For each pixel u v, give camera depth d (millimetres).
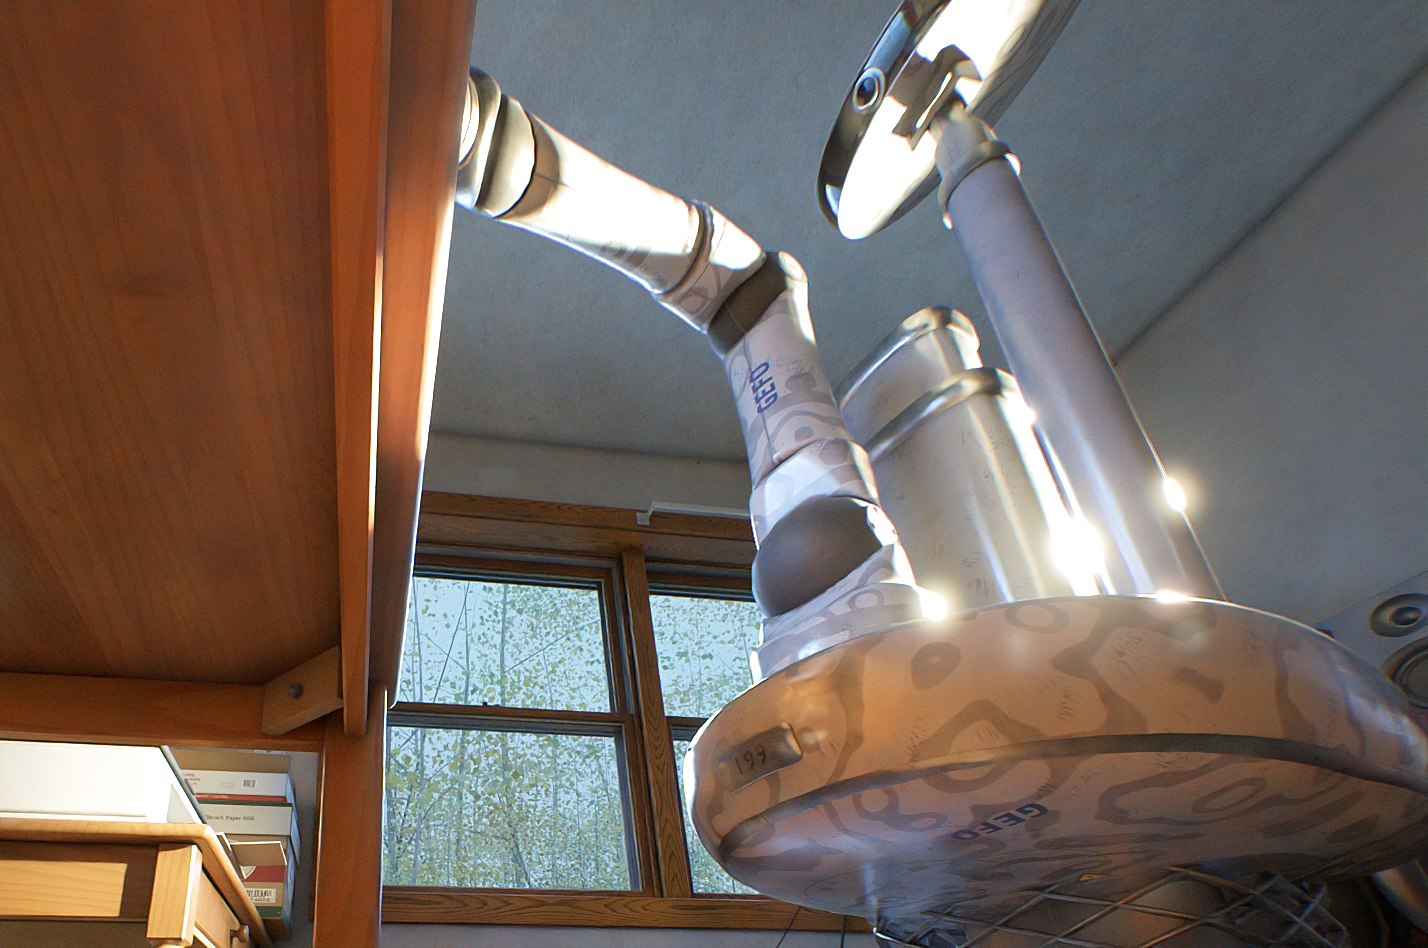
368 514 430
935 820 398
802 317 673
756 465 656
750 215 1769
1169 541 473
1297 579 1698
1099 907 538
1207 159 1670
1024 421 698
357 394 355
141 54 286
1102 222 1791
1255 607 1777
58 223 342
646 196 624
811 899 556
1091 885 502
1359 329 1605
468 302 1960
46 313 381
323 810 677
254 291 372
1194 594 458
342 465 396
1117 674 346
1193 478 1921
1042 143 1639
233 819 1494
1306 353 1696
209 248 353
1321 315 1671
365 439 380
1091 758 354
